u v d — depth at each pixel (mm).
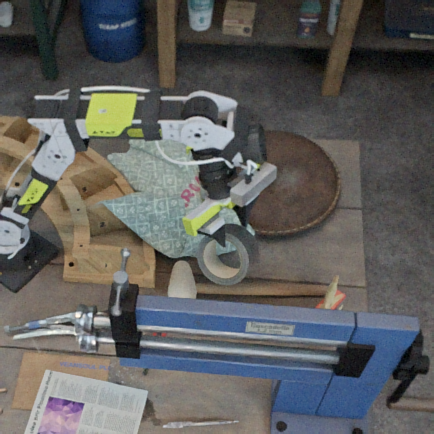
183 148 1535
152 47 3091
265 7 2888
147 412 1281
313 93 2906
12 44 3138
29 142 1613
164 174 1527
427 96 2872
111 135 1066
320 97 2893
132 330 1019
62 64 3057
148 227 1412
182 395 1296
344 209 1502
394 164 2693
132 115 1050
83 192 1498
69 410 1283
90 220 1420
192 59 3041
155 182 1517
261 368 1106
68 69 3039
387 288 2409
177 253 1417
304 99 2891
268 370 1109
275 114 2853
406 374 1042
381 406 2190
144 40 3052
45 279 1439
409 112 2830
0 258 1401
